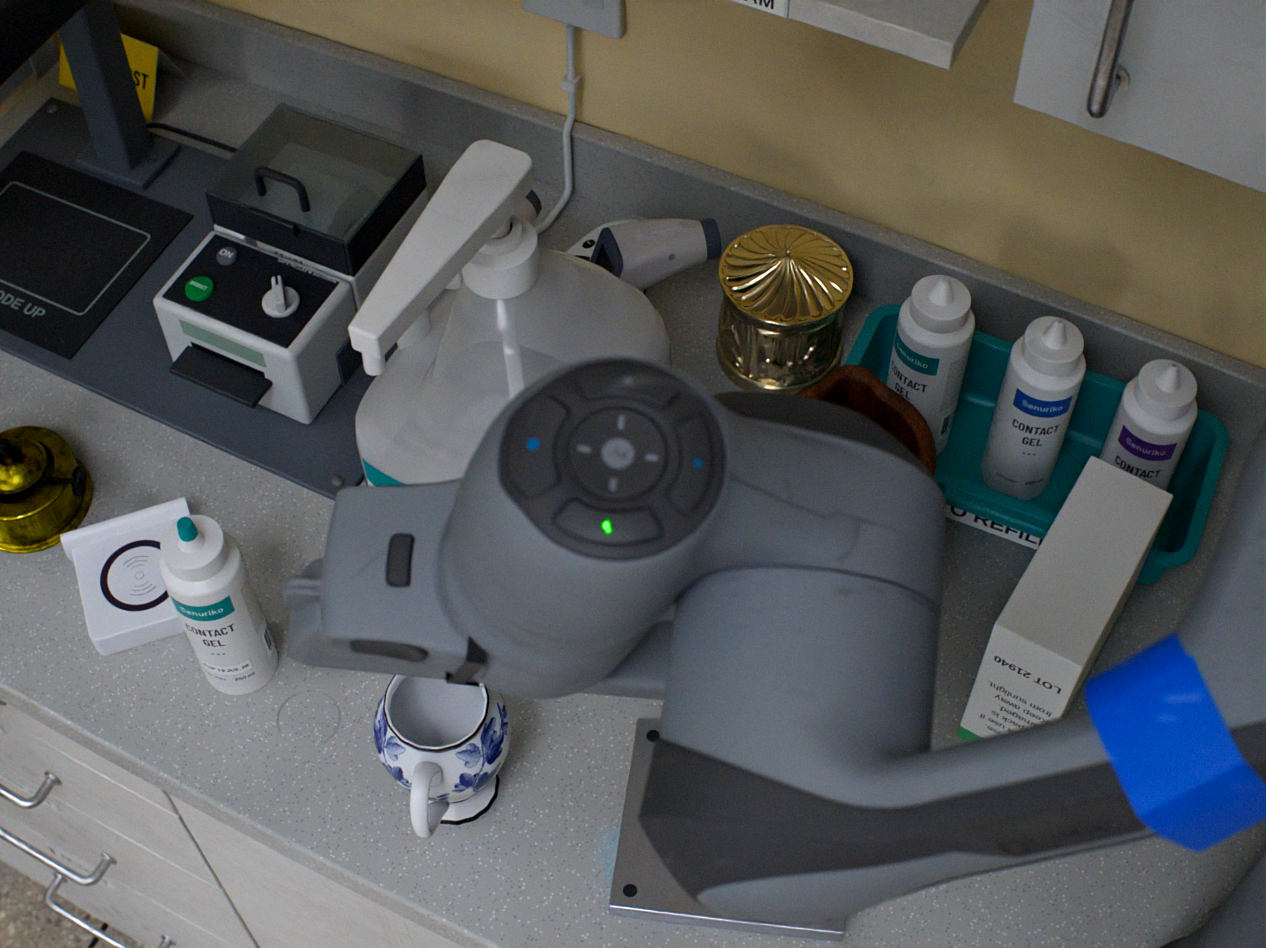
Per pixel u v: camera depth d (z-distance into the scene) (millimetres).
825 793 538
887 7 861
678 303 1347
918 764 527
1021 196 1212
